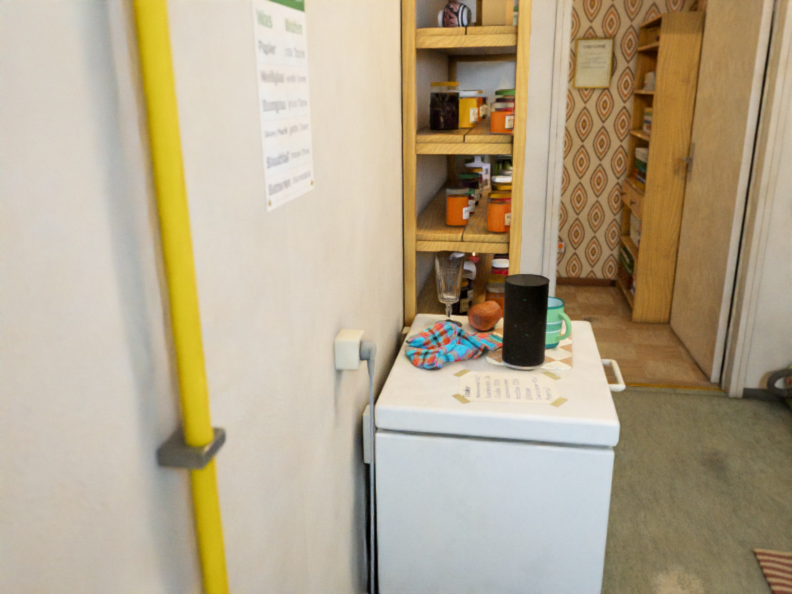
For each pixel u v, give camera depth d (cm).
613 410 134.8
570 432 132.1
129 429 57.3
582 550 139.6
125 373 56.4
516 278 156.8
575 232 501.0
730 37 328.2
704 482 257.9
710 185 351.5
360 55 134.3
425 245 196.0
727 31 332.7
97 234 51.8
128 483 57.5
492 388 144.9
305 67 99.9
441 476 140.4
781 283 307.5
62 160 47.5
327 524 123.7
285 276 95.2
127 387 56.8
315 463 114.2
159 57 52.4
